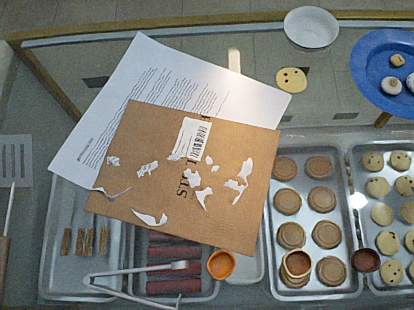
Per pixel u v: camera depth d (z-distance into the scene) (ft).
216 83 2.030
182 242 2.566
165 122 1.943
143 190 1.798
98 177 1.845
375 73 1.974
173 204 1.759
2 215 2.281
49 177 2.968
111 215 1.762
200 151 1.859
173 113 1.962
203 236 1.687
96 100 2.045
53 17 6.670
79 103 5.840
